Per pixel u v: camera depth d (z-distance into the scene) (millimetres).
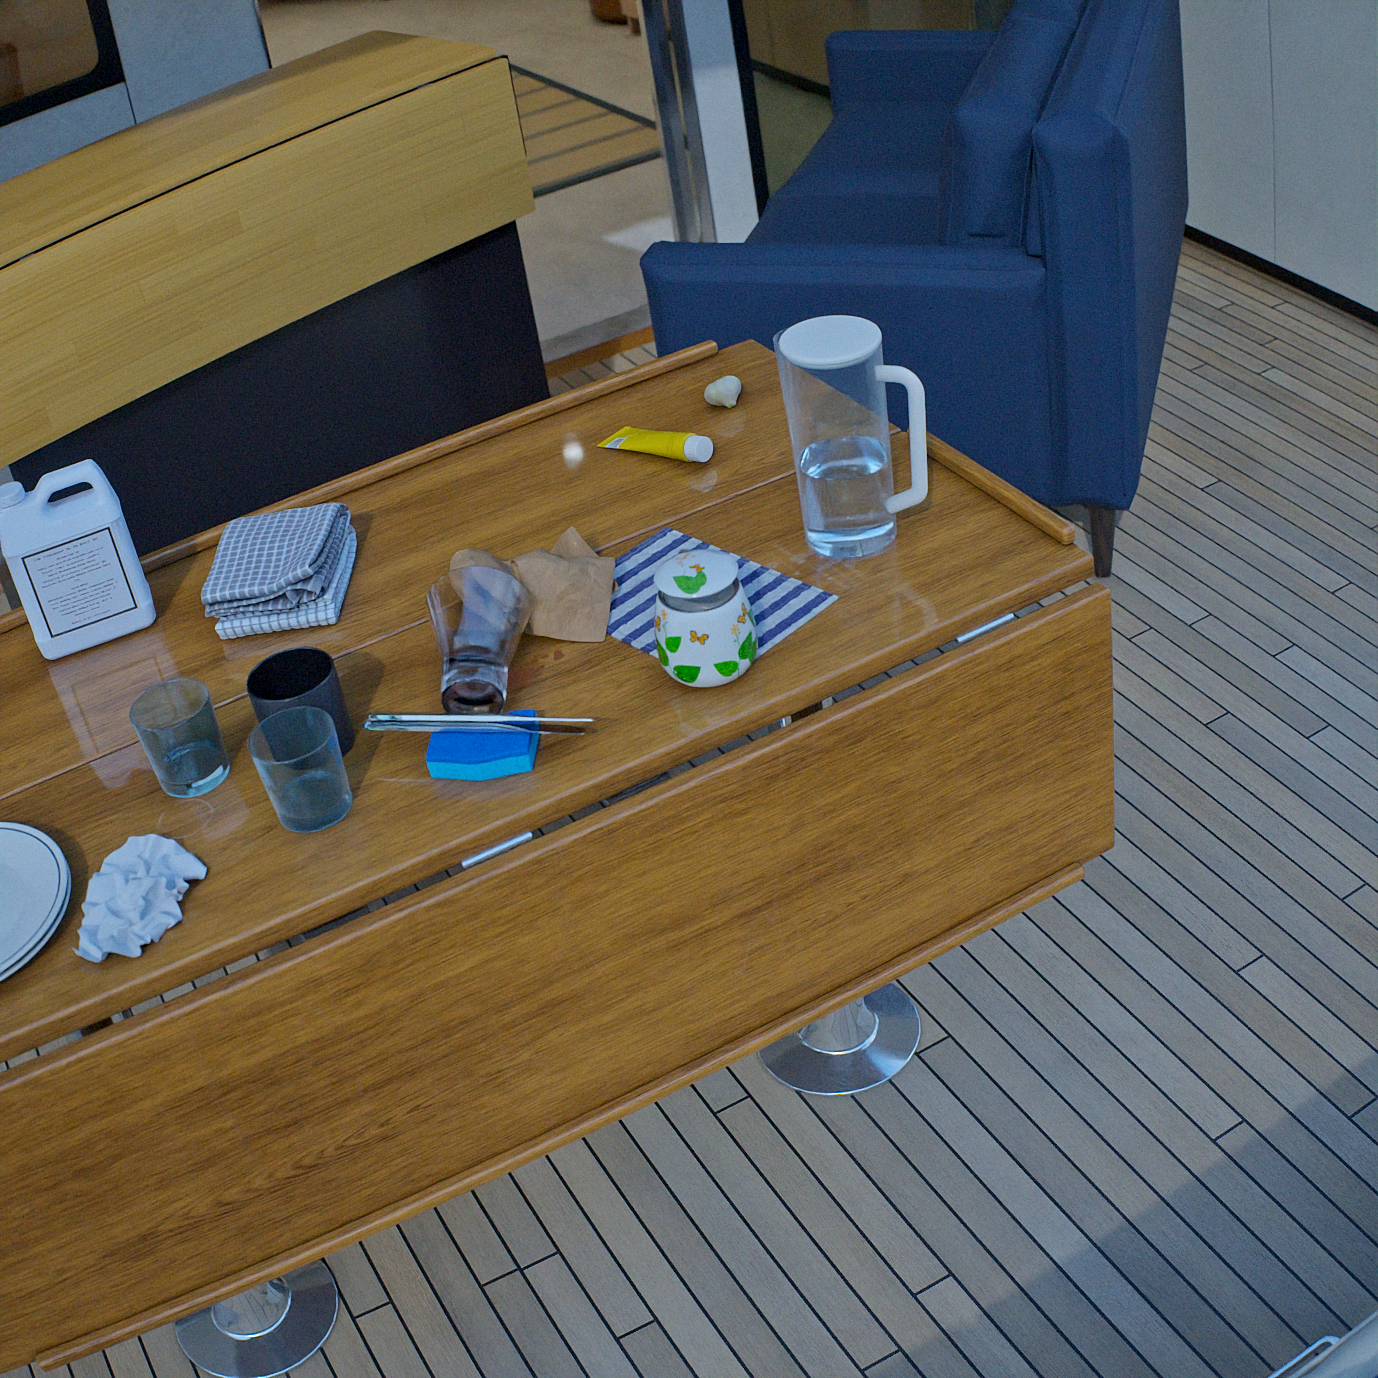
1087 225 2612
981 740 1826
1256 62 3592
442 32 6821
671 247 2931
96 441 2779
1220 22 3638
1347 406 3415
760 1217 2065
